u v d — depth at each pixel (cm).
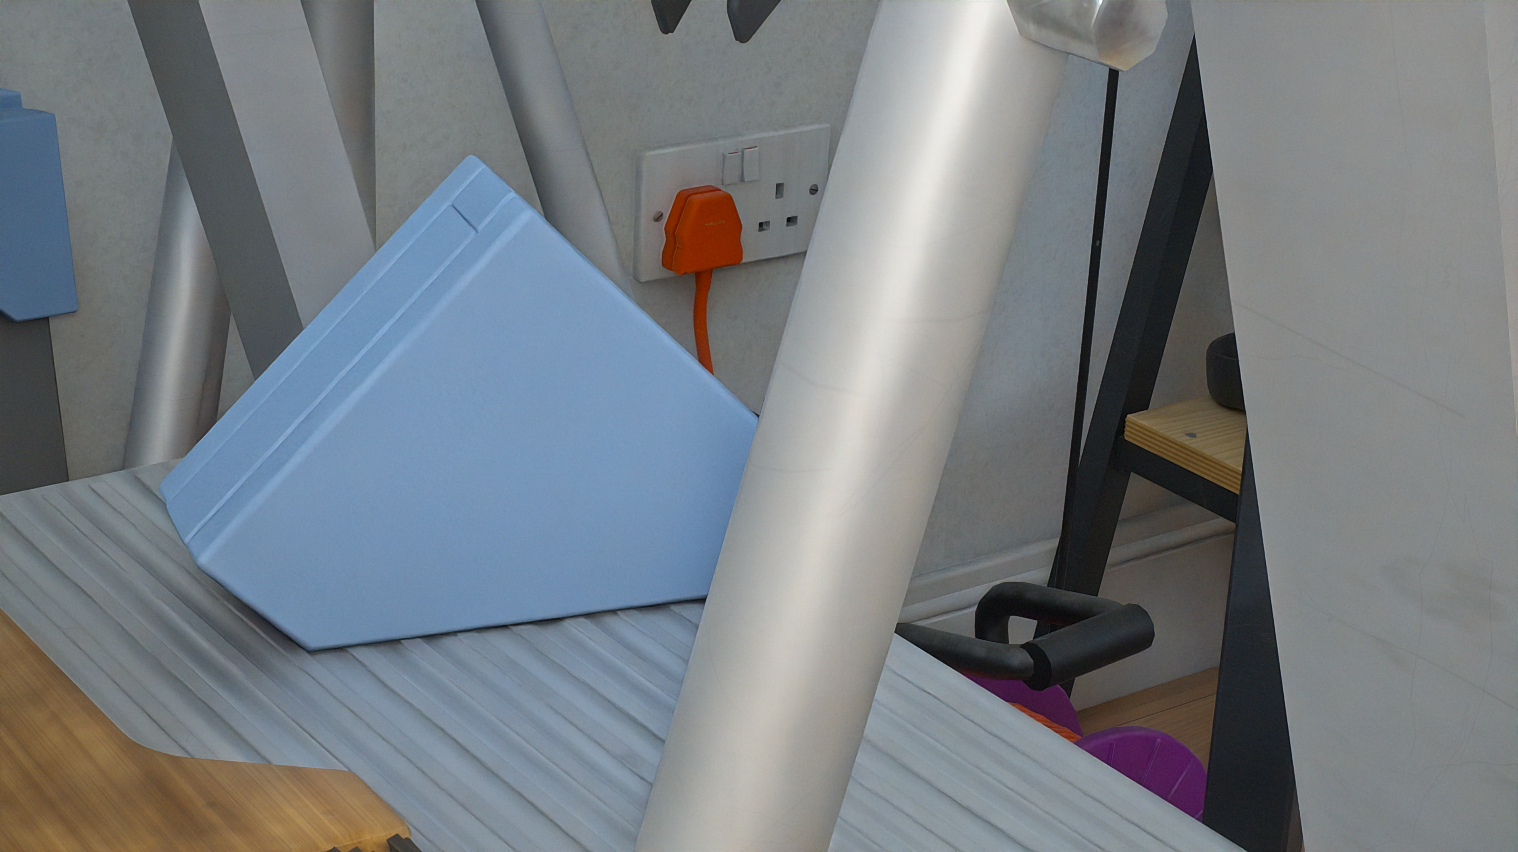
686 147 174.2
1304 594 38.6
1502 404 33.4
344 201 68.3
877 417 33.1
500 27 95.9
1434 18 31.3
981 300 33.4
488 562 60.5
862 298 32.9
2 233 139.6
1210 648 218.9
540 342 59.1
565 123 97.6
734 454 61.9
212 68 65.6
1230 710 91.7
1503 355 33.0
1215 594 217.1
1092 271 174.5
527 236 58.1
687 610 62.6
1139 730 152.6
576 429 60.1
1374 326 34.7
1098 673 212.0
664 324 178.7
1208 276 207.3
